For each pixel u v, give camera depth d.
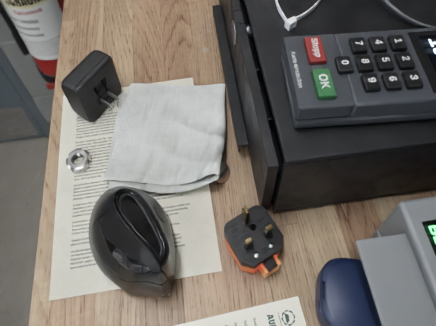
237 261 0.362
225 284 0.366
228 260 0.378
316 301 0.349
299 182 0.349
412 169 0.359
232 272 0.372
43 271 0.376
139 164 0.428
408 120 0.329
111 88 0.462
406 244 0.310
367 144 0.322
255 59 0.469
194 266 0.375
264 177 0.345
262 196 0.369
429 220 0.311
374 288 0.293
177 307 0.357
